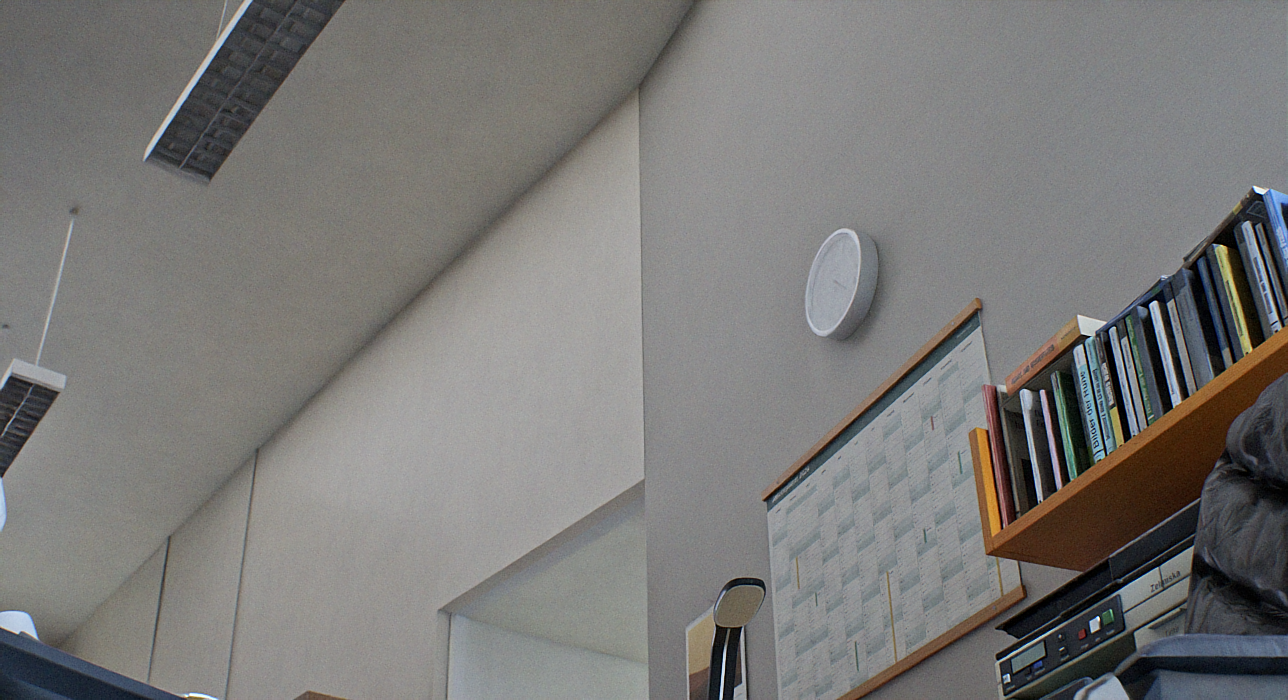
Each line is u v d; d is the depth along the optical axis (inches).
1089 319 82.54
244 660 249.67
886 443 117.32
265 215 218.76
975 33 118.42
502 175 212.25
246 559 265.24
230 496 285.08
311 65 192.03
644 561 210.39
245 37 143.43
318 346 249.37
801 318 136.69
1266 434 59.26
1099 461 76.29
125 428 272.43
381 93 197.04
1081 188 100.54
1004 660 77.37
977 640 99.98
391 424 228.31
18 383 197.83
